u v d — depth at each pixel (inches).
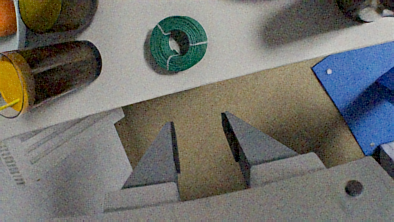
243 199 3.04
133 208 3.49
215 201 3.08
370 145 38.75
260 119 43.02
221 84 42.76
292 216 2.71
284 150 4.28
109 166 42.19
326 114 39.90
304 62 38.30
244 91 42.18
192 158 48.69
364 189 2.80
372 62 34.94
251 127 5.10
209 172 48.78
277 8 10.88
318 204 2.78
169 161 4.48
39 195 28.07
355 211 2.57
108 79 14.14
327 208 2.70
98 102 14.80
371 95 36.51
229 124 5.43
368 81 36.00
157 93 13.66
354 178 2.99
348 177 3.03
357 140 39.32
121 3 12.54
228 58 12.17
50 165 26.81
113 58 13.65
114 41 13.31
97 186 38.31
